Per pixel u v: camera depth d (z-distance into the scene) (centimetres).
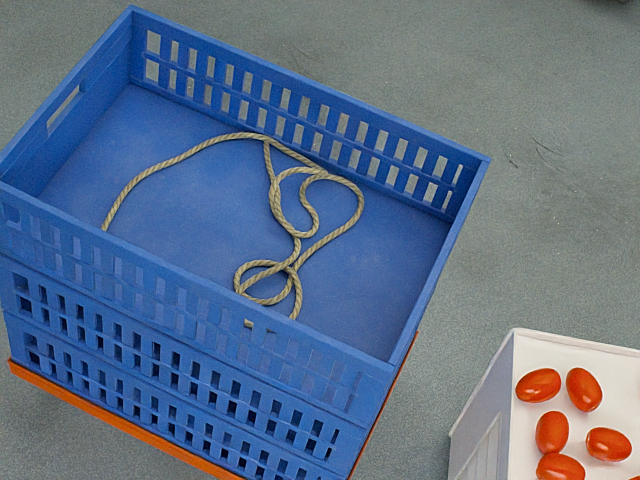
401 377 204.4
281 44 252.5
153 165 162.8
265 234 158.4
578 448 156.1
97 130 165.1
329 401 142.0
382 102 246.4
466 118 247.7
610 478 153.9
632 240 233.9
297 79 155.8
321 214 162.2
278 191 160.1
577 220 234.7
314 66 249.9
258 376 143.6
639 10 283.3
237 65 158.8
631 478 150.6
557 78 261.0
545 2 278.0
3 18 244.2
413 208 165.7
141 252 133.8
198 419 162.5
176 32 158.9
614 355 167.0
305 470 173.7
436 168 237.0
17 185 146.8
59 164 158.3
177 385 158.7
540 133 248.7
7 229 144.2
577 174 242.9
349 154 163.5
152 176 161.5
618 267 228.7
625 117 256.9
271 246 157.3
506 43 265.6
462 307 216.1
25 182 149.0
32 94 231.7
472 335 212.5
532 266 225.1
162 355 151.7
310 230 158.8
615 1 283.7
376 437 196.0
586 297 222.5
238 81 161.8
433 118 245.9
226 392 151.8
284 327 131.6
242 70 159.6
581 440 157.0
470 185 157.1
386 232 162.2
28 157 146.4
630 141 252.3
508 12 273.0
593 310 220.8
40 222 138.6
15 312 161.8
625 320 220.6
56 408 189.1
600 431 153.1
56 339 162.6
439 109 248.0
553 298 221.0
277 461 161.9
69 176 159.1
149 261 133.5
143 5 253.5
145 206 158.0
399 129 154.6
